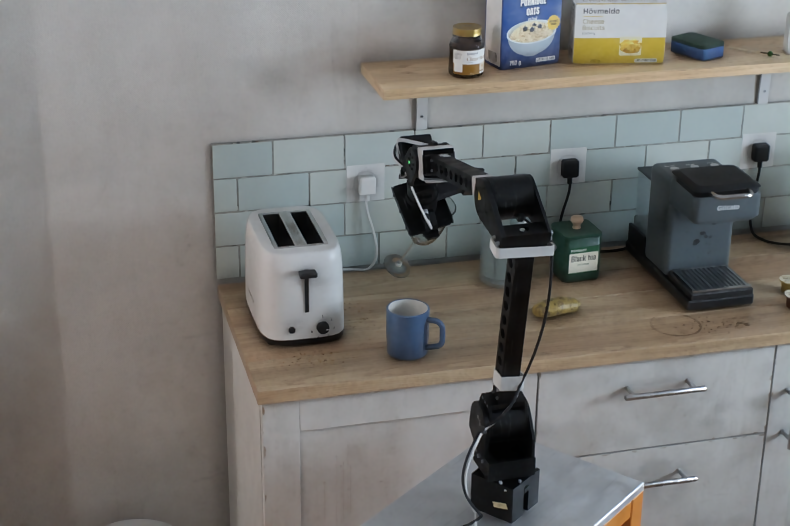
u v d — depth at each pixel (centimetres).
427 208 291.4
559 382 297.2
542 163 331.9
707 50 315.6
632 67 312.0
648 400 304.2
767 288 323.3
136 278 319.2
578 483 269.0
